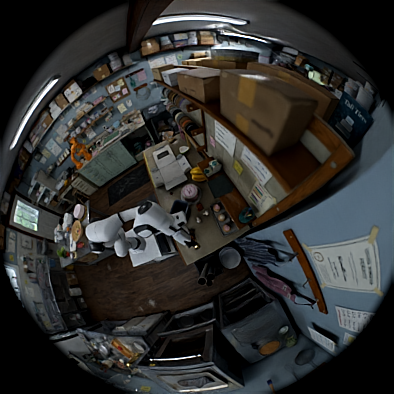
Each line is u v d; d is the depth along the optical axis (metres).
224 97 0.250
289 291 0.431
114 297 1.425
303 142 0.245
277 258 0.574
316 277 0.273
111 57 0.688
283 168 0.221
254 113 0.199
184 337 0.621
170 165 1.298
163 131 2.269
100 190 2.440
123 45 0.609
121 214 0.517
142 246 1.065
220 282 1.514
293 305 0.506
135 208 0.537
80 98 1.003
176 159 1.328
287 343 0.325
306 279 0.340
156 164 1.333
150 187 2.284
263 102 0.161
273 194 0.503
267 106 0.159
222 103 0.274
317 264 0.264
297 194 0.345
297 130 0.187
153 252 1.082
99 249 0.478
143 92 1.737
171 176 1.236
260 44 1.233
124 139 2.146
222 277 1.544
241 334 0.524
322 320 0.186
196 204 1.089
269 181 0.491
